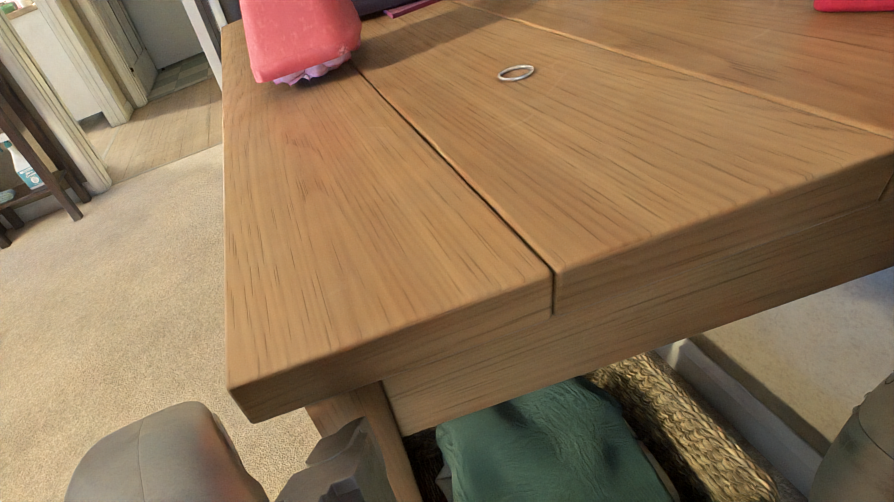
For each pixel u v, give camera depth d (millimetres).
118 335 1563
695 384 866
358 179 240
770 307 214
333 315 170
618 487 634
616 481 638
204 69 4267
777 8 240
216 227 1922
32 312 1859
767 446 747
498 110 250
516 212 182
